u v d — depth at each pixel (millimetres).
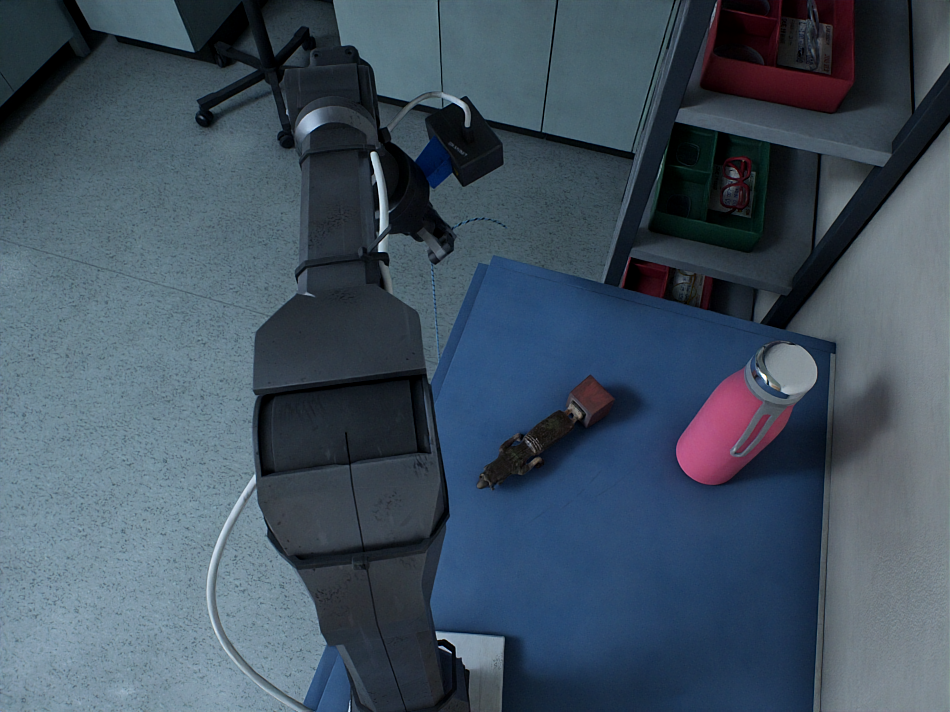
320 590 296
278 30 2571
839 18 839
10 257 1991
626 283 1279
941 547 507
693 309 843
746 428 594
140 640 1460
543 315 835
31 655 1441
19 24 2161
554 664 631
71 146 2232
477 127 585
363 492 283
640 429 757
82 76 2415
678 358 806
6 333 1855
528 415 764
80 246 2016
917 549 536
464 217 2100
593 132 2093
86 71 2430
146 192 2132
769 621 654
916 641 505
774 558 686
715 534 697
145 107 2336
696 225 972
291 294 1938
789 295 974
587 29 1807
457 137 583
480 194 2151
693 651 639
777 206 1043
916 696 487
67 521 1591
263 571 1539
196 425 1723
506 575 673
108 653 1446
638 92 1923
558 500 713
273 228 2065
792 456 743
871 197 789
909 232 709
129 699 1402
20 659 1437
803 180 1072
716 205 1036
